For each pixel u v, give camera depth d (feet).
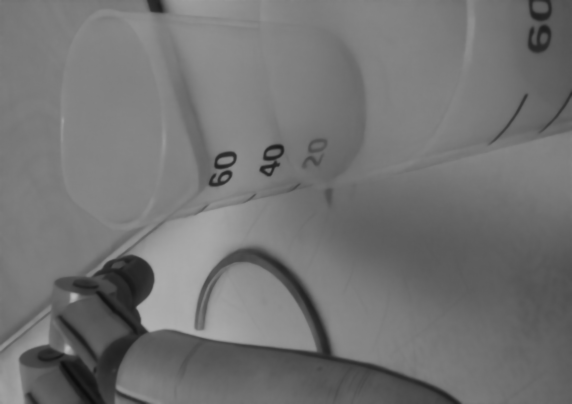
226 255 1.074
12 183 1.495
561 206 0.717
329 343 0.950
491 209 0.771
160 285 1.195
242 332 1.066
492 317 0.782
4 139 1.502
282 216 0.986
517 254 0.755
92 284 0.699
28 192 1.450
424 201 0.828
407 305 0.859
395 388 0.521
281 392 0.531
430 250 0.829
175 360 0.566
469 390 0.810
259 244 1.023
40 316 1.437
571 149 0.704
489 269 0.779
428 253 0.831
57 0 1.305
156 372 0.565
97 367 0.602
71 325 0.667
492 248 0.774
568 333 0.723
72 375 0.702
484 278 0.784
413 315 0.854
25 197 1.461
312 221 0.950
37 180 1.418
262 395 0.534
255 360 0.554
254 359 0.555
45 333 1.494
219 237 1.080
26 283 1.496
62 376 0.709
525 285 0.752
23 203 1.469
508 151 0.751
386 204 0.866
